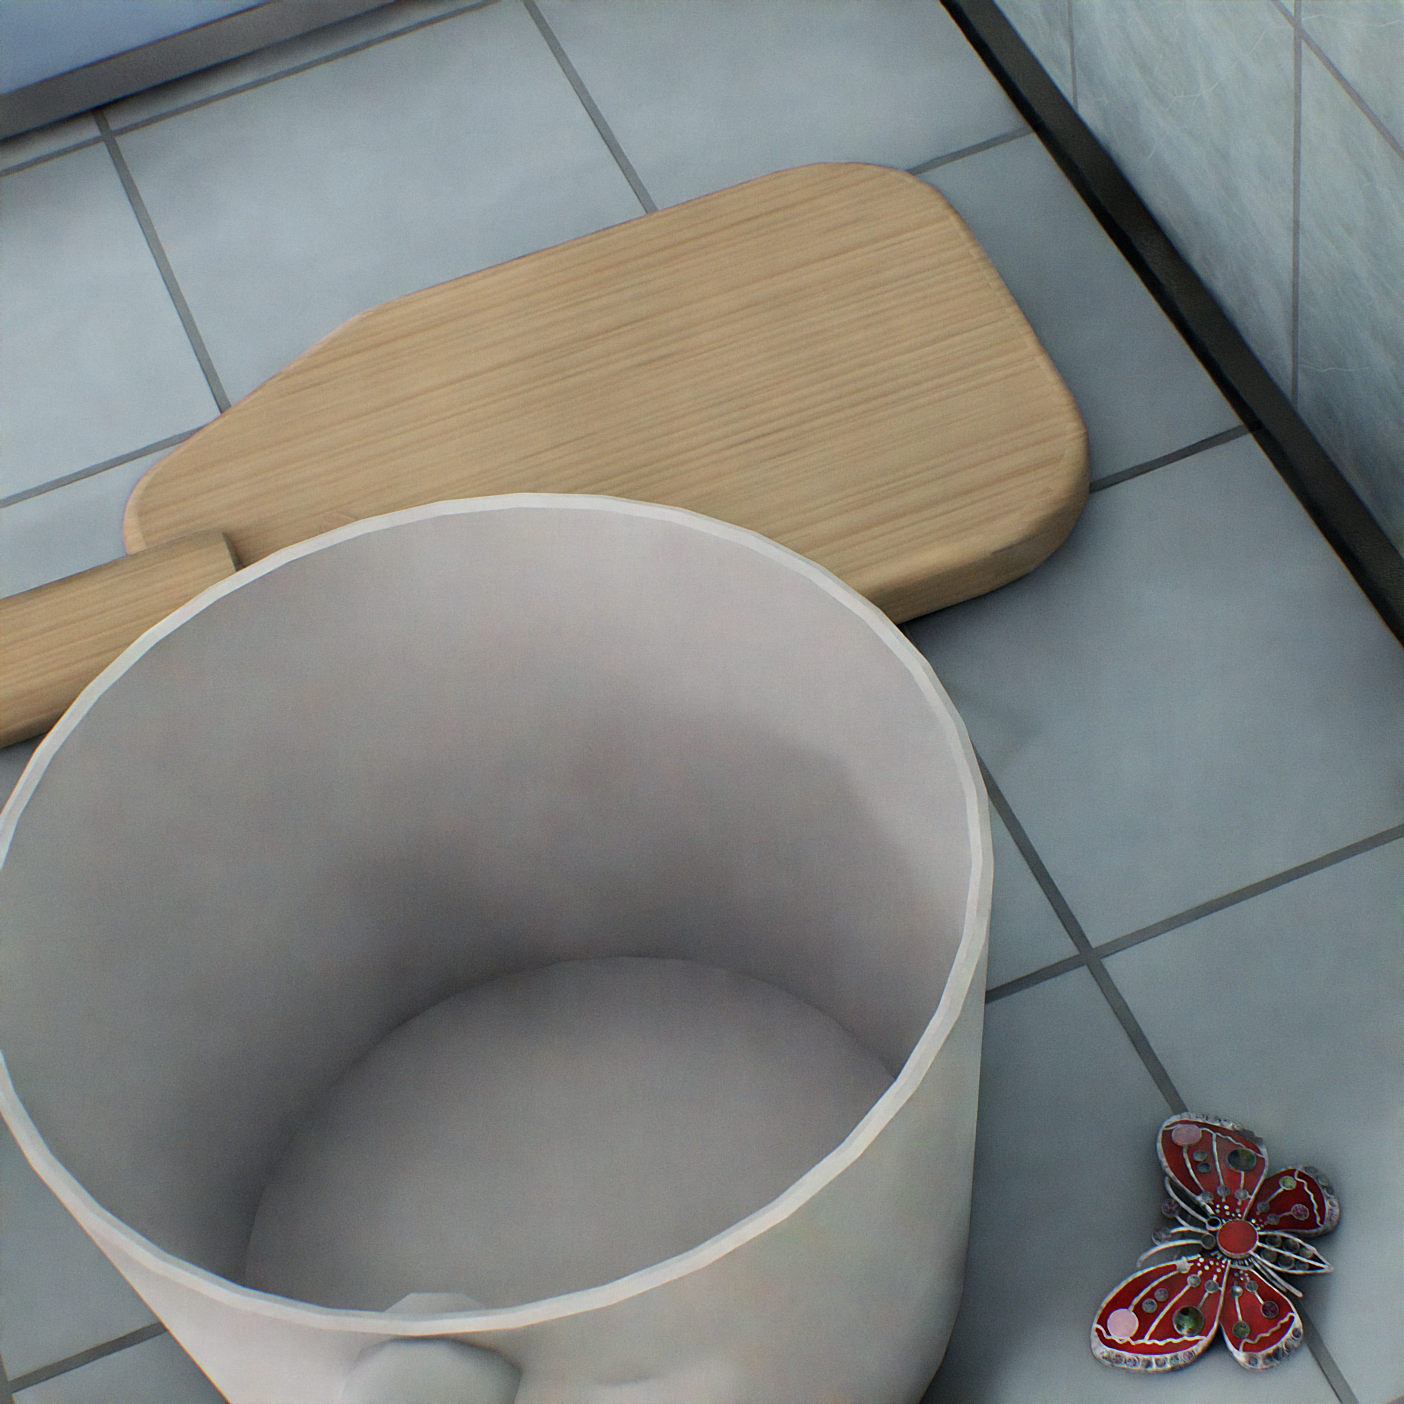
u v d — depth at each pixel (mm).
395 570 552
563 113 781
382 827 591
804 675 547
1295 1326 566
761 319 700
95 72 787
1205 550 677
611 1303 454
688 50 790
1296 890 624
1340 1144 590
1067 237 736
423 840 597
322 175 778
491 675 573
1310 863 627
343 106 792
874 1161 470
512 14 805
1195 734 649
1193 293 721
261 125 792
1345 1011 607
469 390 698
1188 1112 595
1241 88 655
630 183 764
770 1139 599
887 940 575
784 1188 593
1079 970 619
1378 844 628
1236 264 697
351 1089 617
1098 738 651
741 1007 617
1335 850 629
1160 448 695
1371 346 642
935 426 676
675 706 572
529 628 565
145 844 551
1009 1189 593
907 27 785
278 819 575
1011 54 775
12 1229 613
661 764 585
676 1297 460
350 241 763
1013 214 743
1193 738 649
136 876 552
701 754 579
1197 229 712
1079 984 617
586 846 605
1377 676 652
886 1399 544
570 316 707
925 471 669
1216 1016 610
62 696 668
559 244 723
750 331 698
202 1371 590
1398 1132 590
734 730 570
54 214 782
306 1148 610
